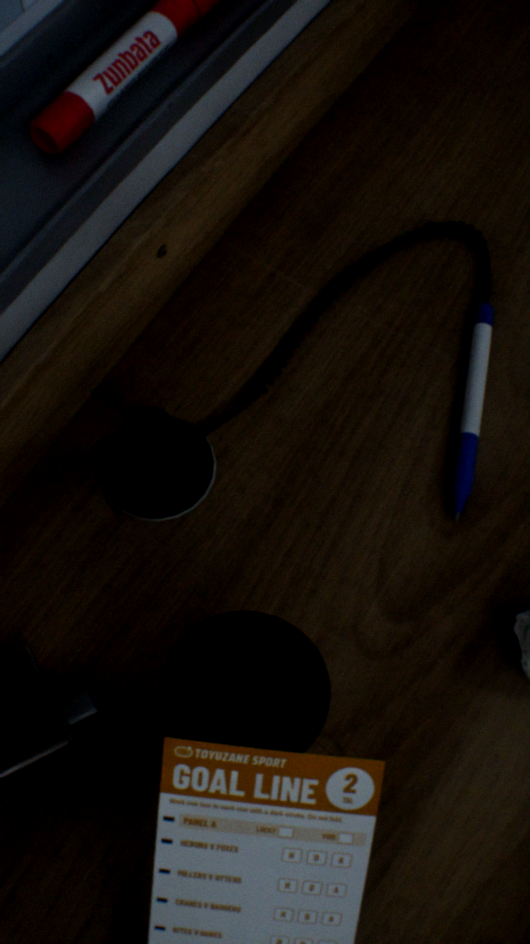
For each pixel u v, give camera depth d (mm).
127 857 466
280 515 548
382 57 712
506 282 616
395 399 579
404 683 504
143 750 490
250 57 588
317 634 517
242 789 385
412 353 593
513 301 610
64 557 538
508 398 578
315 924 393
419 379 585
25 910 453
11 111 390
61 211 352
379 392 582
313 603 525
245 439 569
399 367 589
